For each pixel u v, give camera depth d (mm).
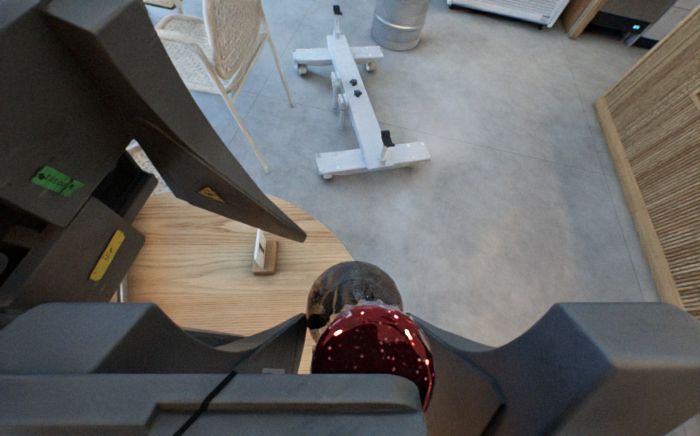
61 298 96
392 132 1666
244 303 417
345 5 2333
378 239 1312
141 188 133
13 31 59
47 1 64
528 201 1521
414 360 54
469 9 2535
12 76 62
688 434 1055
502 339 1151
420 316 1161
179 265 434
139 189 133
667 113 1484
